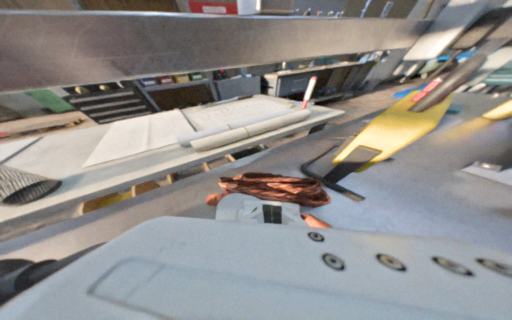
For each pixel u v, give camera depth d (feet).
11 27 0.211
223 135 1.014
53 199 0.755
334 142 1.092
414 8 8.598
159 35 0.288
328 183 0.723
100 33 0.252
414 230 0.524
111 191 0.844
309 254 0.173
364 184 0.725
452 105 1.421
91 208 1.871
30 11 0.209
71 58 0.260
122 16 0.249
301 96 8.613
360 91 11.711
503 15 0.558
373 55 7.033
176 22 0.285
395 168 0.801
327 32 0.455
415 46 0.737
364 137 0.459
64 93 4.612
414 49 0.745
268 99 2.261
